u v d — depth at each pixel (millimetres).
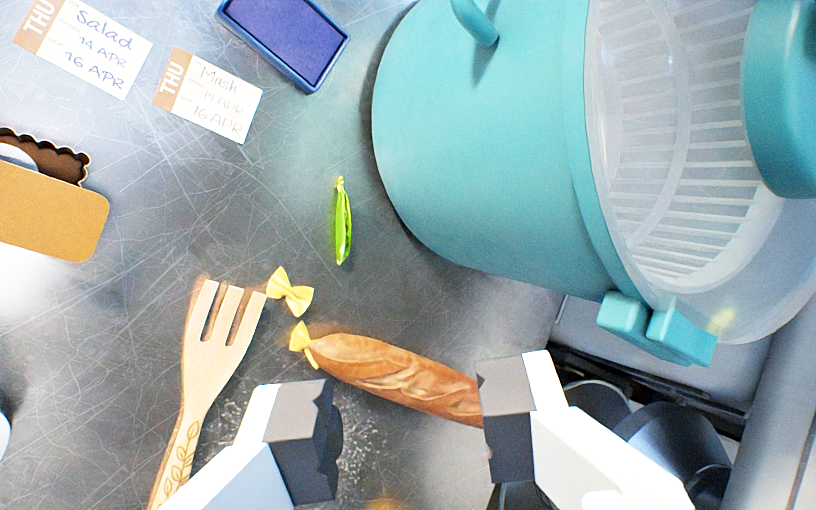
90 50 389
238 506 88
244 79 449
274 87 463
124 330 422
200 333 445
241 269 465
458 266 590
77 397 410
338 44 476
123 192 411
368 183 521
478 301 611
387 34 514
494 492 877
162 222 428
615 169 584
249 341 468
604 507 71
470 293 603
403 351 538
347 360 494
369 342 513
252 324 466
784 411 616
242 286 467
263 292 477
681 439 760
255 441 93
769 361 665
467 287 600
